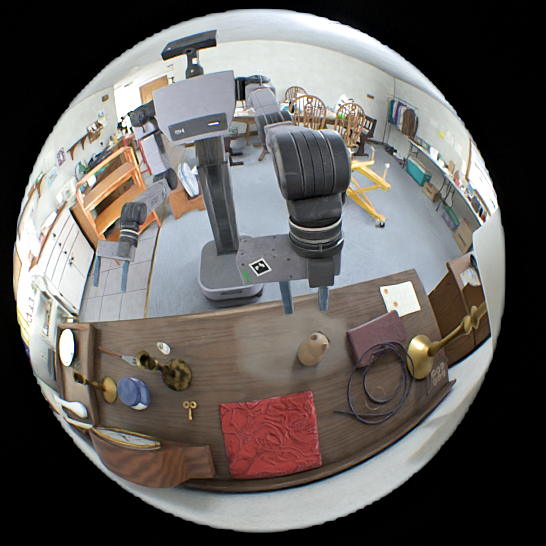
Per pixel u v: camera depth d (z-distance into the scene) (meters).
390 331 0.444
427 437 0.148
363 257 1.687
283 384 0.419
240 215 2.025
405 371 0.387
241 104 2.852
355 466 0.244
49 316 0.934
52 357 0.715
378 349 0.417
